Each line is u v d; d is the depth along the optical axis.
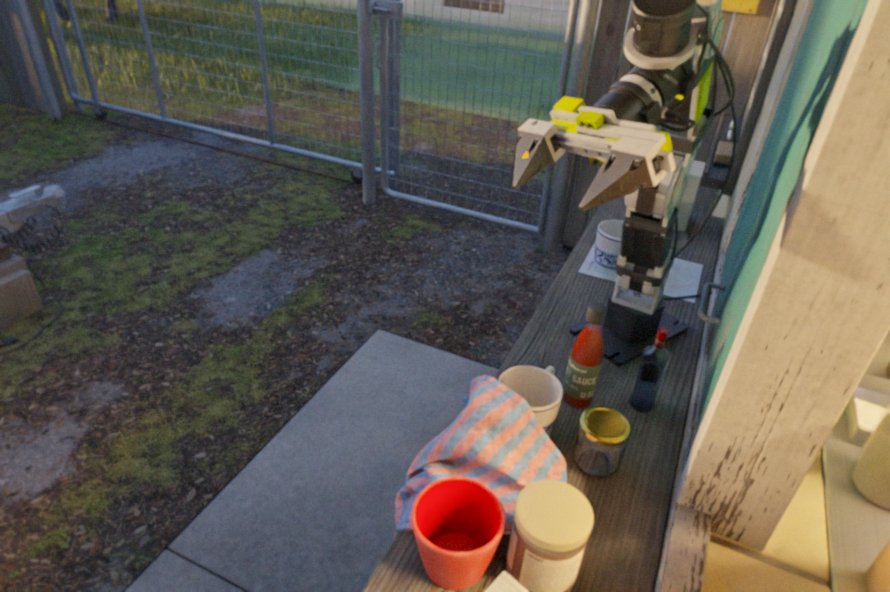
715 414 0.720
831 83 0.648
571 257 1.415
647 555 0.781
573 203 3.156
